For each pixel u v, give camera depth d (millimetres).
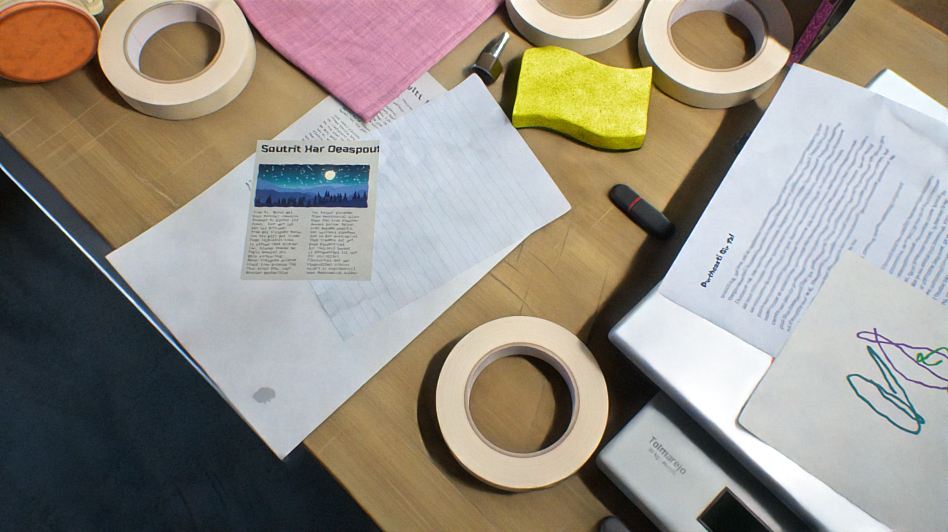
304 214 663
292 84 712
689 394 541
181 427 1508
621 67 713
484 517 580
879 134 605
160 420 1513
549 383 613
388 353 621
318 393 612
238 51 695
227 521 1448
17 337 1575
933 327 553
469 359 594
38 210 1669
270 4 732
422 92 705
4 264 1629
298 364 620
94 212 670
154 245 653
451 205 665
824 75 621
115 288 1607
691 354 550
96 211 670
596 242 654
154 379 1541
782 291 565
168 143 692
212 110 699
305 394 612
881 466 522
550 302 636
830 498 517
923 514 513
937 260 570
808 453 526
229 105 705
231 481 1472
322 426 605
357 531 1438
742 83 675
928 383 539
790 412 535
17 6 637
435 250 650
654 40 692
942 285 564
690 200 666
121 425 1512
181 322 634
